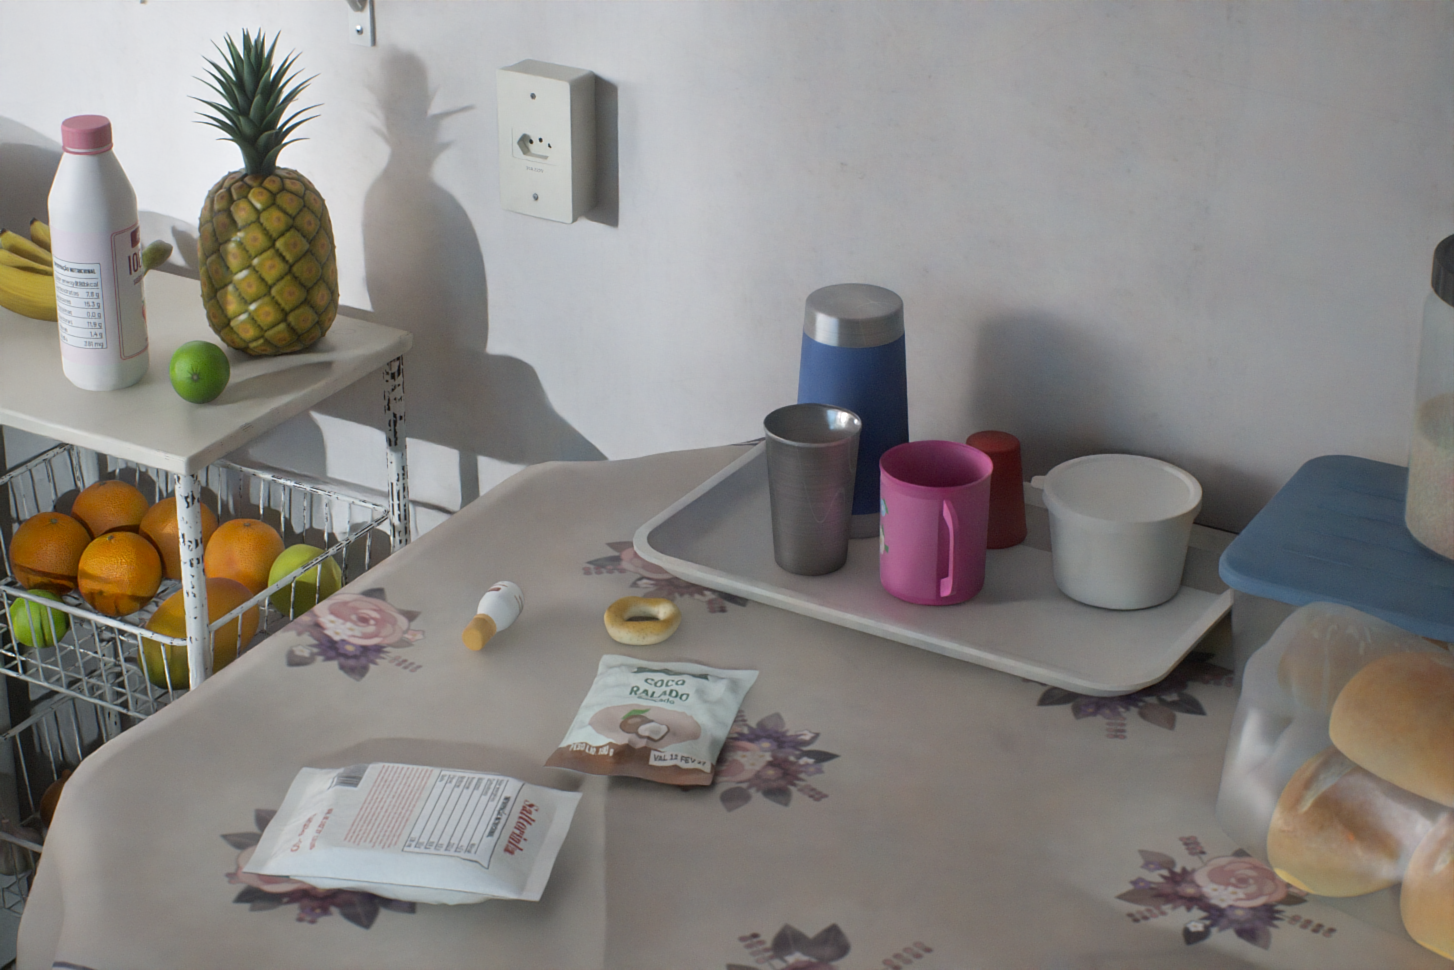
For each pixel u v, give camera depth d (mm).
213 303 2535
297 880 1896
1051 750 2047
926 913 1865
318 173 2681
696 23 2421
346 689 2118
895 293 2322
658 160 2486
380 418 2743
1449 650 2039
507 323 2628
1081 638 2188
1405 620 1991
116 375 2489
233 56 2521
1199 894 1886
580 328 2588
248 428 2438
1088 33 2246
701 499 2354
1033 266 2338
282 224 2503
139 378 2511
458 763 2028
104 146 2436
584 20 2476
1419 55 2120
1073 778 2014
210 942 1822
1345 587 2026
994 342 2380
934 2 2304
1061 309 2339
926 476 2272
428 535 2313
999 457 2298
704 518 2352
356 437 2766
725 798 1989
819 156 2404
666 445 2584
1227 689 2126
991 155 2324
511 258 2601
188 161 2756
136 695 2566
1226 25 2187
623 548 2325
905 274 2401
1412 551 2073
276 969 1798
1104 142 2270
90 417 2449
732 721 2061
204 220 2525
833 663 2158
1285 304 2239
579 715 2055
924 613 2223
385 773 1937
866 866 1914
